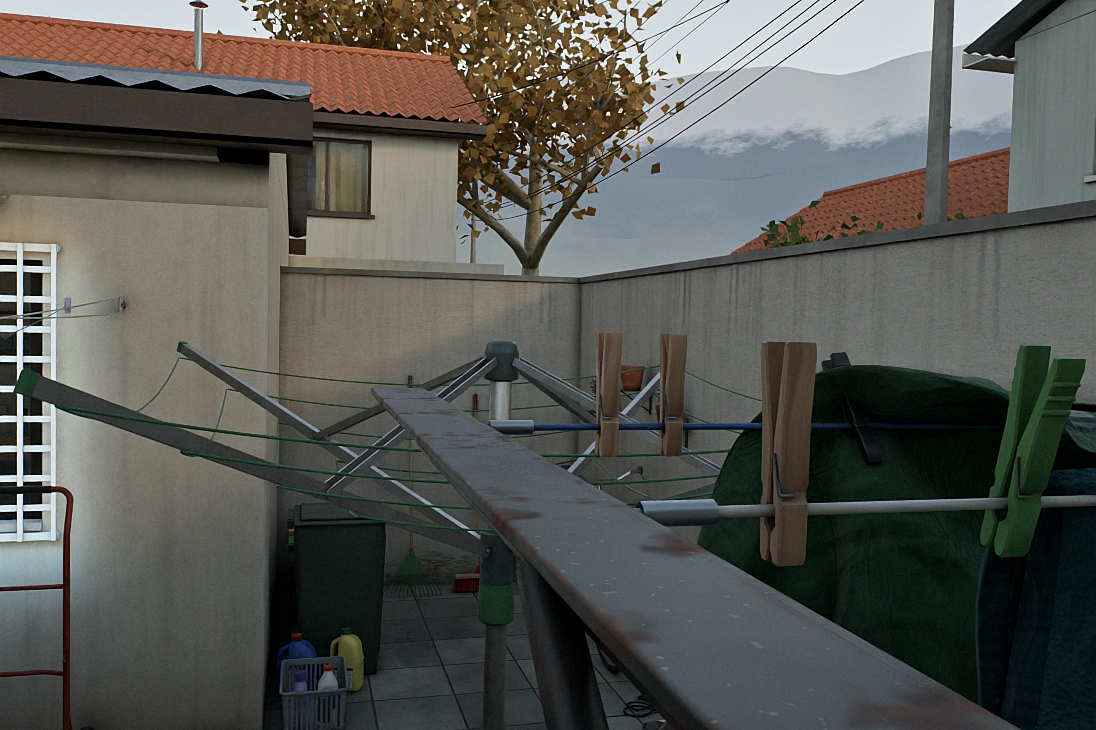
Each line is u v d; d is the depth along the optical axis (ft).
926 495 1.954
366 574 15.547
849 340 11.149
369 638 15.653
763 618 0.426
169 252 12.359
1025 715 1.121
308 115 12.162
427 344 21.108
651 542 0.571
